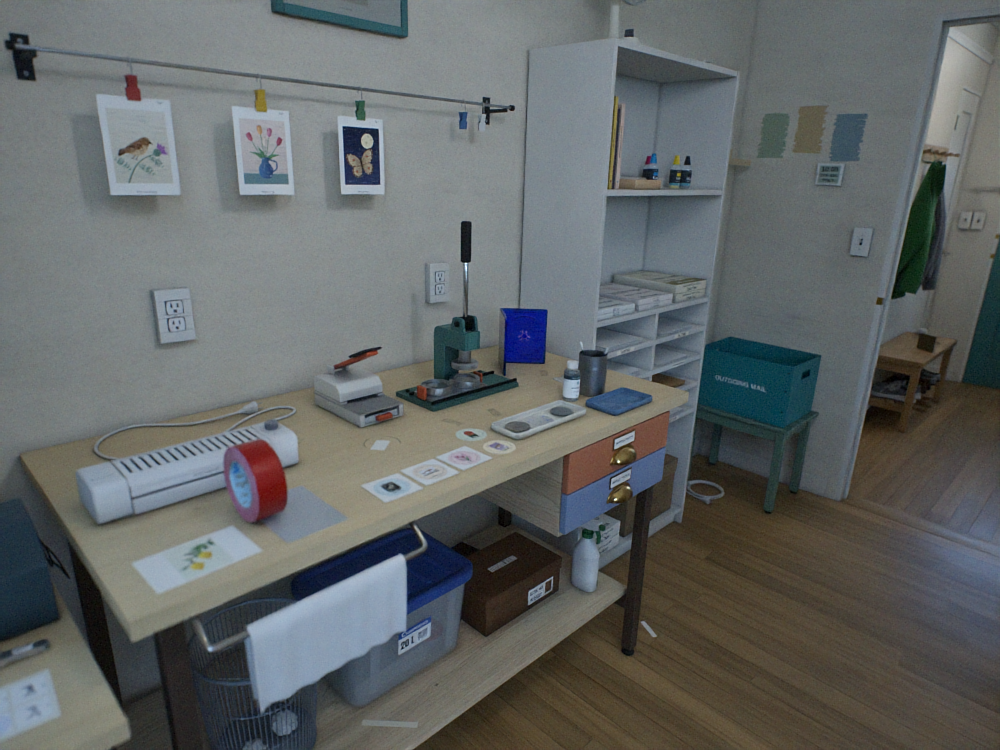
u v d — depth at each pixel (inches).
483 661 66.88
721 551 103.03
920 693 75.59
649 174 86.60
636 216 101.23
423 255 74.44
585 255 78.02
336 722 59.02
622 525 99.99
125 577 36.03
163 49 51.28
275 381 65.07
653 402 66.32
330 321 67.88
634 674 77.14
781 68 112.21
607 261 98.68
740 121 118.46
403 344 75.49
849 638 84.32
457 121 73.28
